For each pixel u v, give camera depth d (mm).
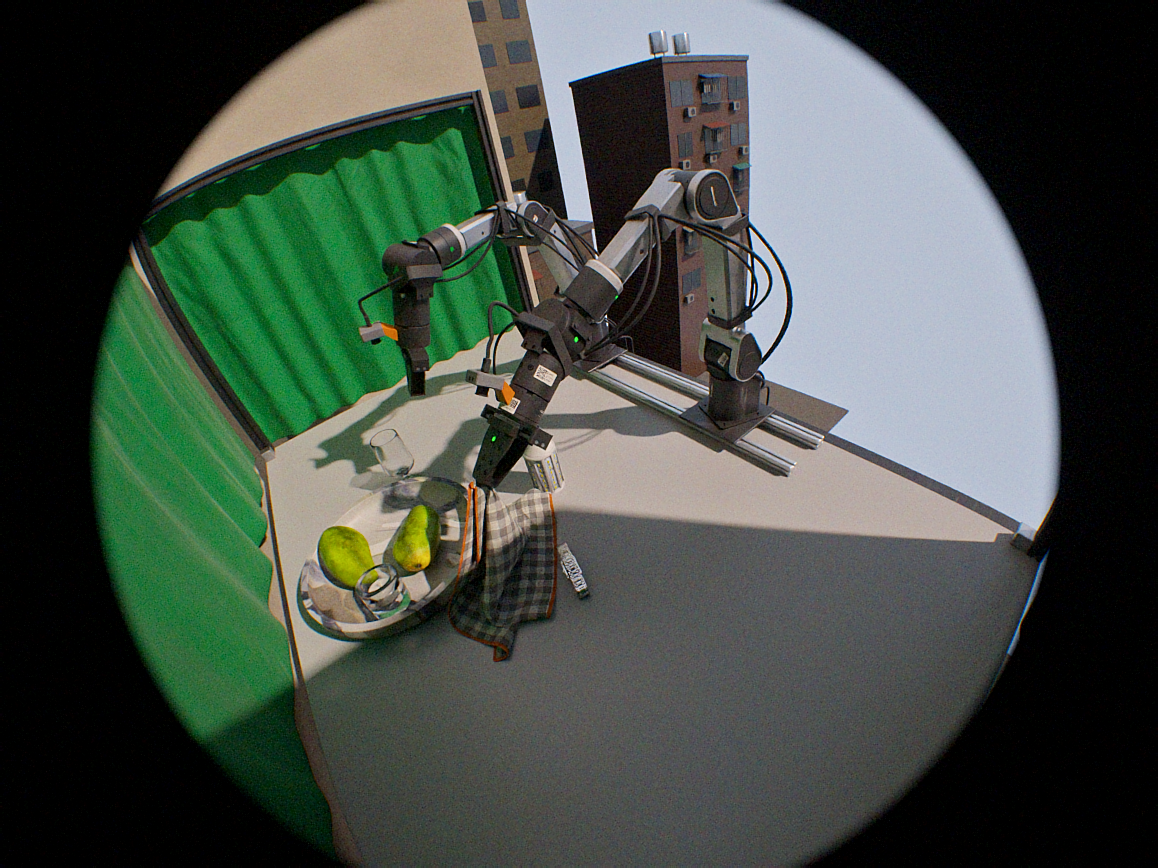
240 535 671
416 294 626
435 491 772
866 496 618
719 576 568
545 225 769
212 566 512
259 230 870
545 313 525
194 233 786
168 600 386
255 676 472
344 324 1077
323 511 830
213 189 776
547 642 541
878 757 363
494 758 441
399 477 872
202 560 494
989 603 446
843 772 363
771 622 505
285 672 539
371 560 657
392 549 642
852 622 481
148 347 667
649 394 903
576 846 362
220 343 922
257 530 788
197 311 864
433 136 1009
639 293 504
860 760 367
